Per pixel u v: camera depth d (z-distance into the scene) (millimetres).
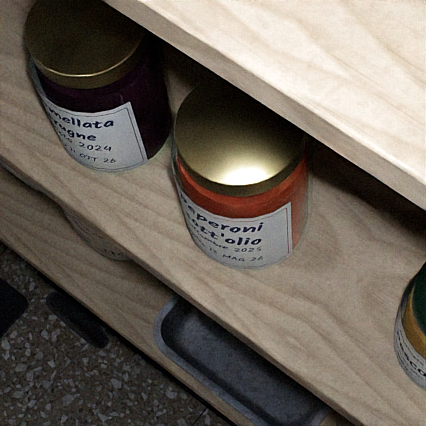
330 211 716
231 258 679
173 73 770
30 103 771
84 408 1494
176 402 1486
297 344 680
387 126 336
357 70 345
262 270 703
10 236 1126
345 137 340
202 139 599
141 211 728
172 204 728
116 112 656
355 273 696
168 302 1039
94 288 1094
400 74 343
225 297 698
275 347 681
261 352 690
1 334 1534
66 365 1522
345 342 678
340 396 664
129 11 378
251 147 595
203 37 355
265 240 650
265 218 619
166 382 1499
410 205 712
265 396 1029
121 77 636
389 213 711
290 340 682
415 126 335
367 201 716
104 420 1484
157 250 715
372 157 338
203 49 361
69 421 1488
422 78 342
